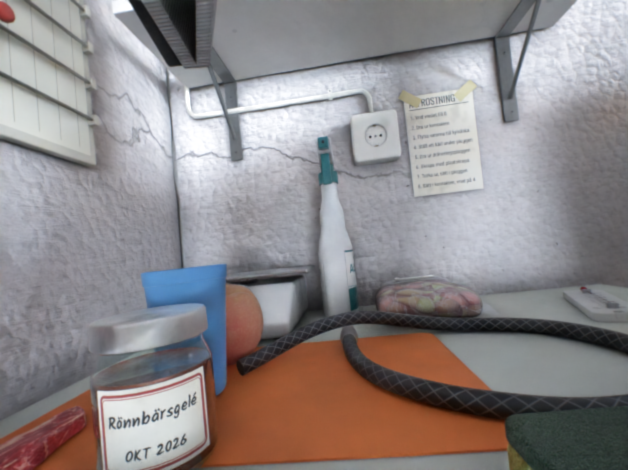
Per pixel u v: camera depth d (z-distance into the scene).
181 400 0.160
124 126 0.507
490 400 0.180
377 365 0.244
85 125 0.407
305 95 0.627
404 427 0.185
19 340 0.314
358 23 0.512
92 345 0.159
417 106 0.599
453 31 0.559
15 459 0.178
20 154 0.335
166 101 0.644
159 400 0.154
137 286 0.500
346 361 0.302
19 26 0.332
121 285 0.465
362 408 0.212
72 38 0.401
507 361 0.265
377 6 0.480
